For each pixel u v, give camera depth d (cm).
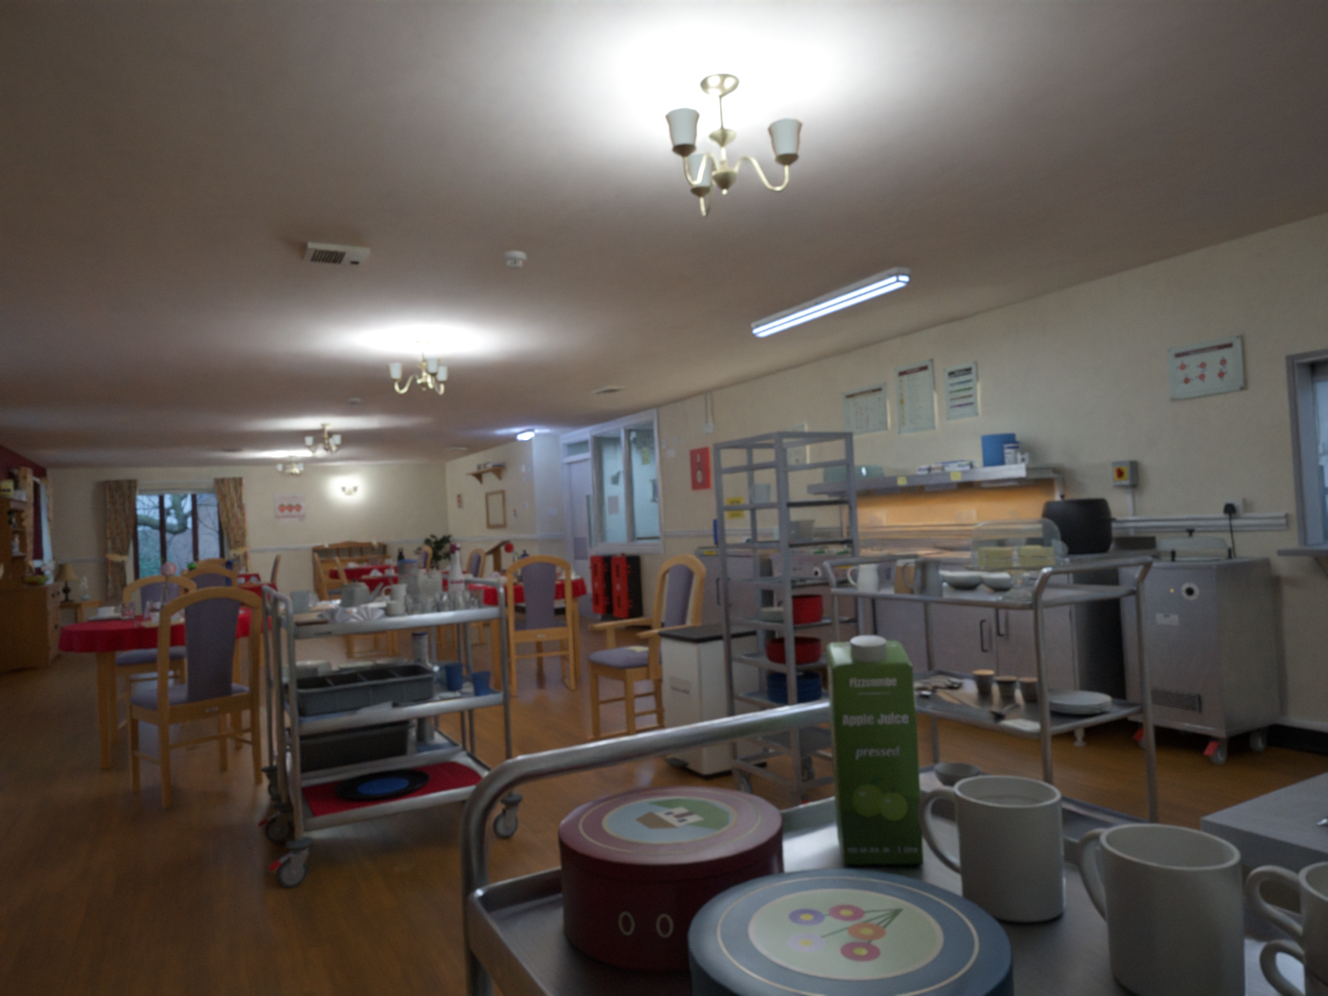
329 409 802.8
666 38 211.9
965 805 70.0
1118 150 295.4
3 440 901.8
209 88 224.1
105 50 204.5
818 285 452.0
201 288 399.8
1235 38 225.9
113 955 253.5
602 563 998.6
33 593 878.6
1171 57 234.1
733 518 791.5
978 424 543.9
